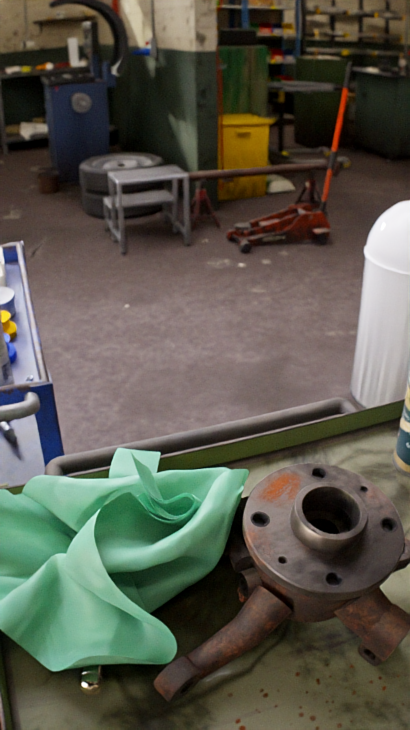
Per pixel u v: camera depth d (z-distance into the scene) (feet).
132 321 9.201
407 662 1.385
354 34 23.827
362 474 2.072
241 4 21.696
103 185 13.286
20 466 4.003
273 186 15.147
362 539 1.371
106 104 15.920
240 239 12.273
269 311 9.372
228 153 14.296
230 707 1.316
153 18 14.589
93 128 16.112
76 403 7.321
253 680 1.384
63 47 21.911
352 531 1.328
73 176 16.542
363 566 1.306
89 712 1.307
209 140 13.170
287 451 2.205
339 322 8.986
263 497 1.465
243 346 8.440
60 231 13.083
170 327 8.997
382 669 1.377
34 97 22.455
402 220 6.061
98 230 13.036
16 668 1.417
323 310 9.354
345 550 1.338
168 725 1.276
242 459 2.162
